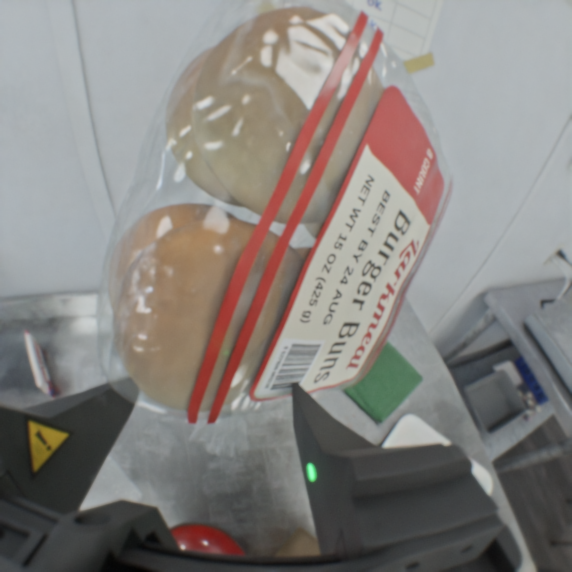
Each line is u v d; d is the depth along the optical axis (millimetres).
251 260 77
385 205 100
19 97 169
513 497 868
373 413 377
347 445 64
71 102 198
